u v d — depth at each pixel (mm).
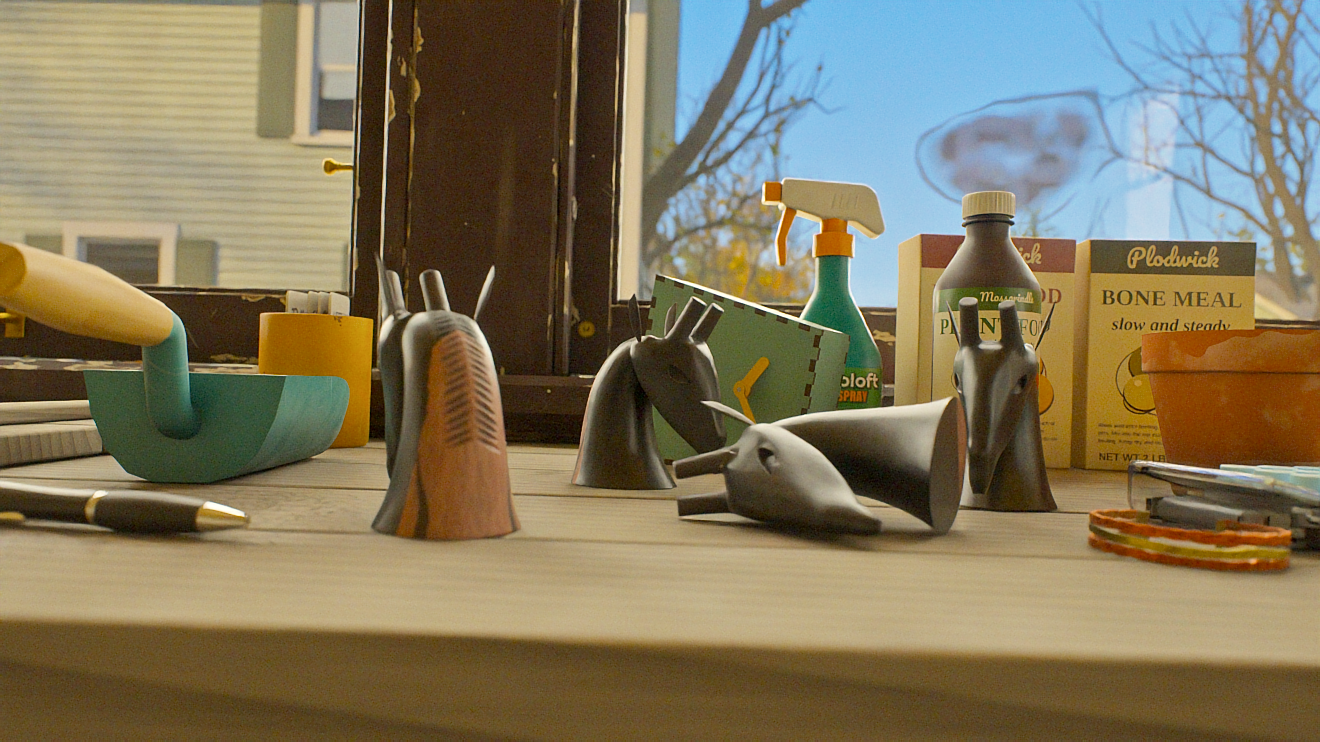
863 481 360
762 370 576
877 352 693
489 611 213
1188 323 672
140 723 196
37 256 309
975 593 249
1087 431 677
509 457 635
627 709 194
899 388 715
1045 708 192
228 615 203
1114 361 676
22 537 286
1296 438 461
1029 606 235
